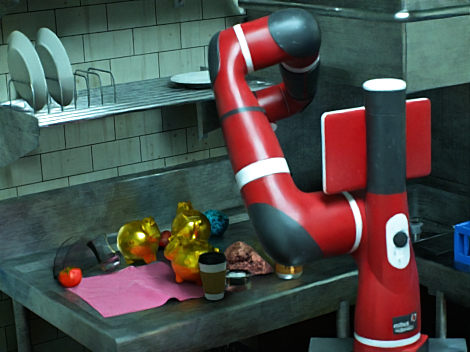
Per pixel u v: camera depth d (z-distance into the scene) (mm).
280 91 2649
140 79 3052
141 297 2625
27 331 2891
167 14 3062
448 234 2994
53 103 2765
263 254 2903
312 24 2259
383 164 2134
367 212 2186
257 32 2252
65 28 2894
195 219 2916
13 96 2847
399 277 2181
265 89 2667
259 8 2992
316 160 3413
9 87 2688
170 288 2679
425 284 2752
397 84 2103
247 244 2992
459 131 3395
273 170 2174
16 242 2896
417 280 2230
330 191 2147
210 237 3069
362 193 2229
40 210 2920
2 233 2869
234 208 3270
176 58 3105
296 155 3365
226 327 2491
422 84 2707
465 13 2658
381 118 2112
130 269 2819
